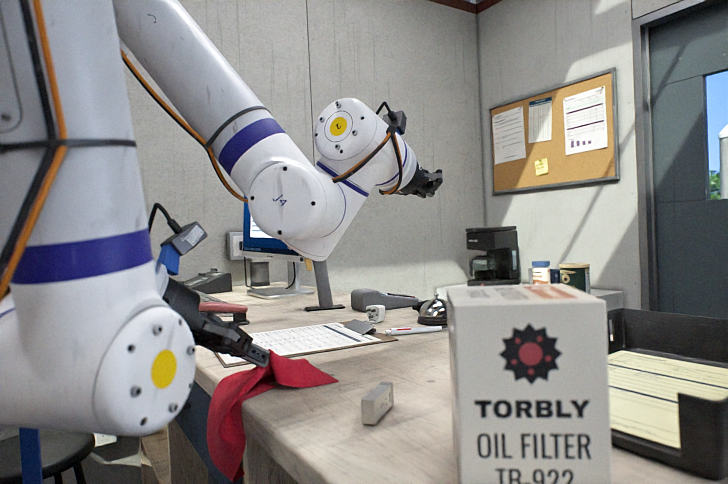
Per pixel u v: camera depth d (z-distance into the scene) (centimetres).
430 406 55.7
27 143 31.3
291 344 88.2
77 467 143.1
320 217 61.0
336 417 53.6
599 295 209.9
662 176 207.3
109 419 33.7
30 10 29.0
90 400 33.4
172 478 128.4
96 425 34.5
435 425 50.2
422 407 55.5
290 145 64.0
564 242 243.1
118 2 64.5
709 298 194.6
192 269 196.3
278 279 216.3
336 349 84.2
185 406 93.3
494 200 280.5
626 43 212.1
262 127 62.8
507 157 269.1
